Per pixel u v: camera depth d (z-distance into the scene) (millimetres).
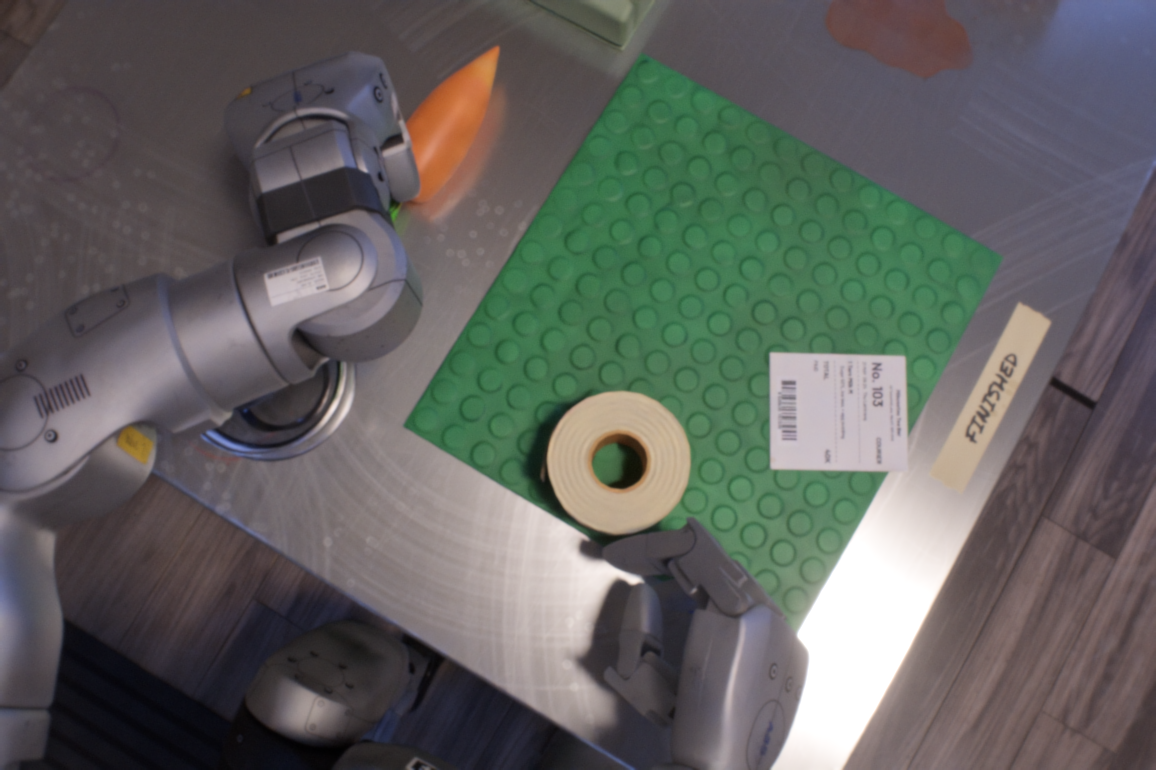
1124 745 1453
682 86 684
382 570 637
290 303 416
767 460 646
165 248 668
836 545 638
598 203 671
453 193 675
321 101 489
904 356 656
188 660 1462
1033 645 1475
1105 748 1457
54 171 676
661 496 592
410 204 674
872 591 638
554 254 665
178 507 1496
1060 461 1517
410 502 644
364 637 909
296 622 1472
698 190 673
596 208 670
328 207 426
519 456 645
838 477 645
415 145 638
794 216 671
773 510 641
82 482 416
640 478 644
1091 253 673
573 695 627
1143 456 1520
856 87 690
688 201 672
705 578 526
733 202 672
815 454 645
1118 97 691
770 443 647
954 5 701
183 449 648
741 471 645
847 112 687
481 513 643
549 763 860
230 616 1472
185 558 1484
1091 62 695
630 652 558
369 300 423
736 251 667
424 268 667
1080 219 677
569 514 636
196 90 686
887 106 688
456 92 643
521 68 690
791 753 622
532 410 650
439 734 1450
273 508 643
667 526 639
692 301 661
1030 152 684
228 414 444
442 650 630
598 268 664
